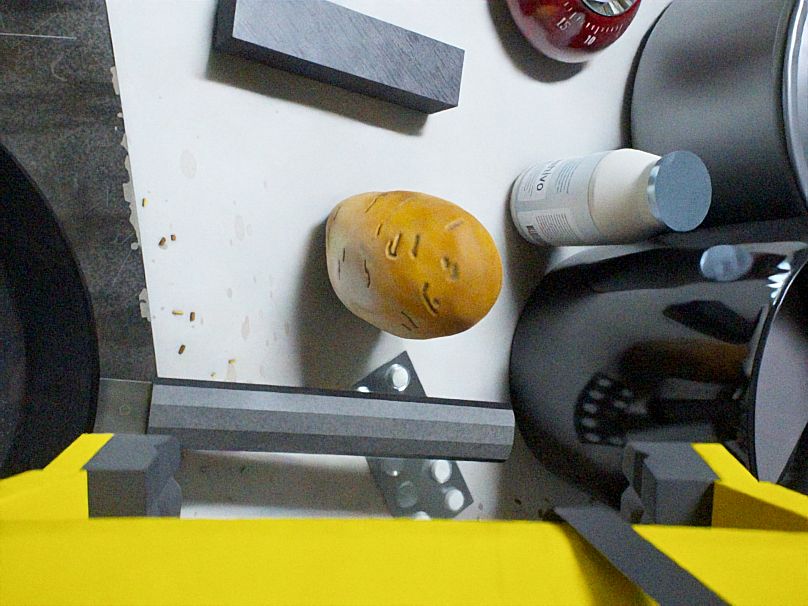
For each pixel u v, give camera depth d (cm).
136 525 8.7
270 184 38.3
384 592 7.4
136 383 31.1
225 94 37.0
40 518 11.5
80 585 7.5
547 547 8.2
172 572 7.7
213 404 31.5
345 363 40.6
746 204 44.5
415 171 42.3
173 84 35.9
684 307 35.6
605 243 41.4
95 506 12.3
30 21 32.6
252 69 37.7
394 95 39.9
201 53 36.5
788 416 45.6
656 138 47.5
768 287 32.9
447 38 43.1
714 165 44.8
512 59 45.3
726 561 8.1
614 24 43.6
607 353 38.4
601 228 40.1
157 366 35.9
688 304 35.5
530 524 8.8
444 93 40.0
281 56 36.2
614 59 49.2
